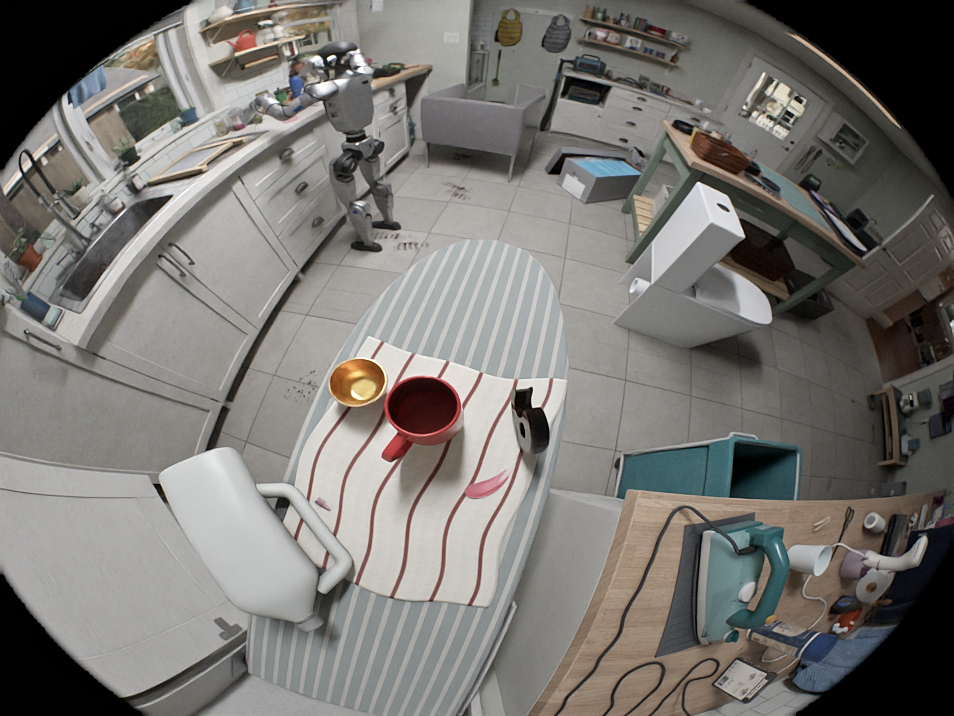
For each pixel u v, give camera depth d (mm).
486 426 429
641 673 260
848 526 338
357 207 1314
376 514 376
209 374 1096
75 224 497
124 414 682
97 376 558
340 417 424
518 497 393
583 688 255
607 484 1254
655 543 363
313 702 235
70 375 454
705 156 874
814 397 1461
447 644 301
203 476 297
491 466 409
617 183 1810
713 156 852
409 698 247
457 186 1967
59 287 525
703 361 1509
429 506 384
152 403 808
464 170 2067
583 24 1158
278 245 1254
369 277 1610
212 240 873
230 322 1144
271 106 669
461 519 379
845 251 851
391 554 355
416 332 479
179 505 263
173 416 922
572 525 562
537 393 449
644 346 1521
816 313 1619
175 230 686
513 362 467
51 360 380
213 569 236
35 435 320
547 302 511
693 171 962
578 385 1424
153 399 811
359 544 358
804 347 1618
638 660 275
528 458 414
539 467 410
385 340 472
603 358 1482
